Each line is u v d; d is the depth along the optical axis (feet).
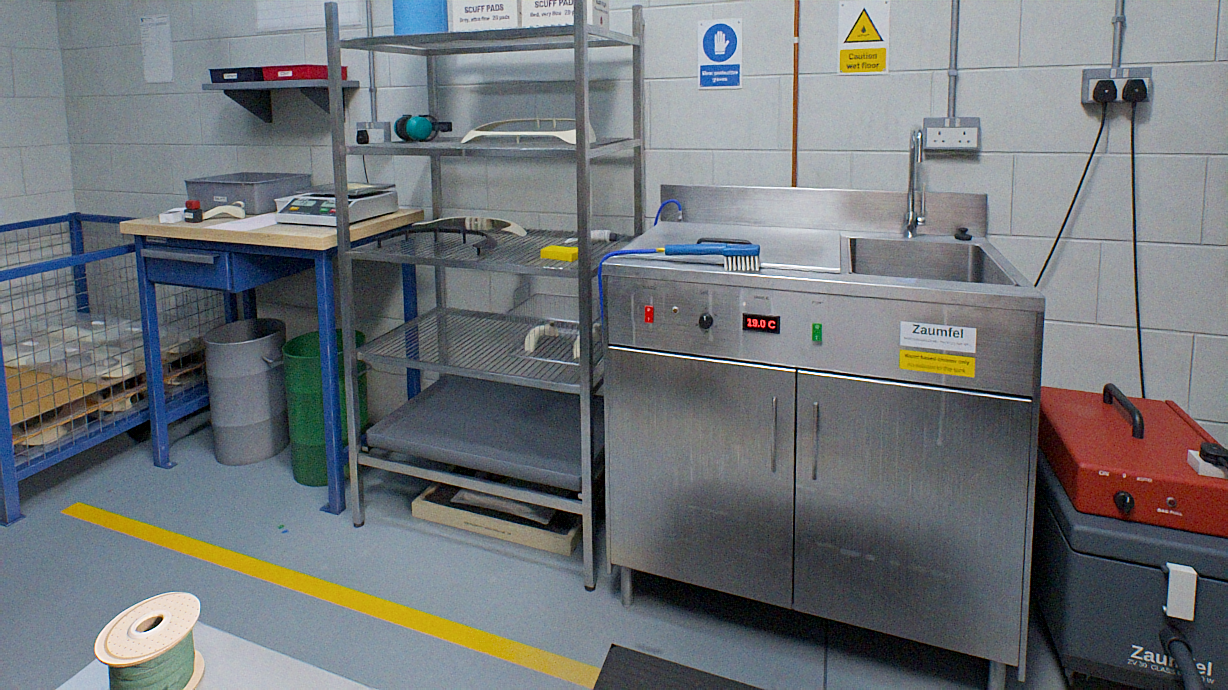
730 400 5.314
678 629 5.726
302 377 7.816
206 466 8.473
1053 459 5.360
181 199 10.524
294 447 8.029
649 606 5.992
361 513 7.197
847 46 6.701
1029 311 4.511
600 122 7.776
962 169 6.440
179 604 1.633
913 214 6.349
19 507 7.449
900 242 6.301
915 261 6.269
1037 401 4.541
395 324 9.191
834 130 6.835
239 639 1.727
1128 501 4.644
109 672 1.512
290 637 5.722
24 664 5.498
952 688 5.107
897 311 4.819
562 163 8.009
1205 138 5.732
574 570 6.469
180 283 7.995
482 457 6.612
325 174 9.387
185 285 8.042
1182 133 5.787
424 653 5.529
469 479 6.603
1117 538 4.625
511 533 6.902
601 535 6.981
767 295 5.155
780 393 5.160
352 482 7.147
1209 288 5.825
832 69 6.784
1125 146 5.946
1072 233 6.159
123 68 10.720
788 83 6.957
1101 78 5.850
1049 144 6.157
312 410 7.856
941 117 6.385
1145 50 5.825
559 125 7.974
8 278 7.318
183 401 9.320
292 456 8.122
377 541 6.955
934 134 6.376
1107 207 6.040
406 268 8.581
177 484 8.081
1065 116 6.089
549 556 6.675
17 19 10.653
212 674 1.622
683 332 5.438
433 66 8.299
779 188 6.957
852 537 5.066
